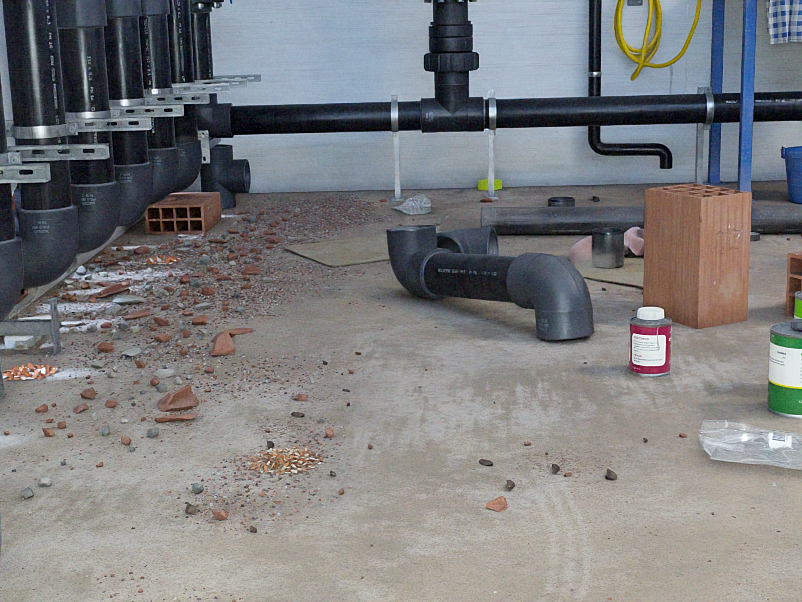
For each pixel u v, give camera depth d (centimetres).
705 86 518.3
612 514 189.3
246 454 219.0
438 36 471.8
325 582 169.5
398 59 517.7
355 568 173.4
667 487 199.2
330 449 220.4
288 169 528.4
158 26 394.5
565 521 187.2
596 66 508.9
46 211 281.9
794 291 303.0
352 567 173.8
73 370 273.6
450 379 259.6
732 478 202.1
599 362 268.8
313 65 518.8
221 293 344.1
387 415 237.8
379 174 528.3
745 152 465.3
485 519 188.7
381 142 525.3
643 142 523.7
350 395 250.7
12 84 277.5
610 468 207.9
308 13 514.2
